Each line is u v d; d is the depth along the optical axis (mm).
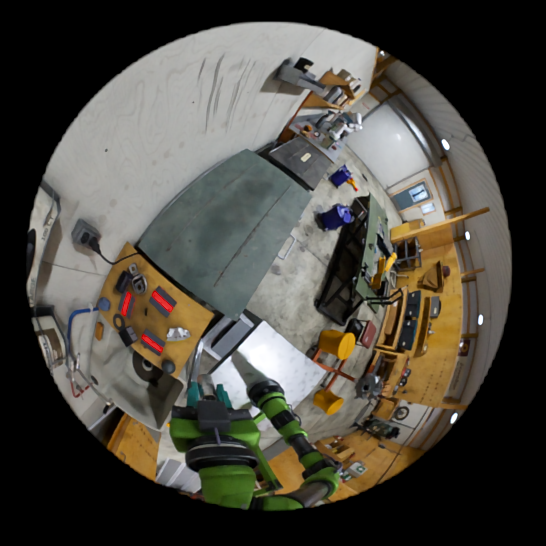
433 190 2266
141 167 243
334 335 1520
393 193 3927
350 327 1829
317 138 1021
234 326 1103
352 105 1827
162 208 509
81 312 154
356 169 3174
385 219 2012
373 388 796
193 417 73
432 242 2003
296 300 1640
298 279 1692
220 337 1086
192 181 586
